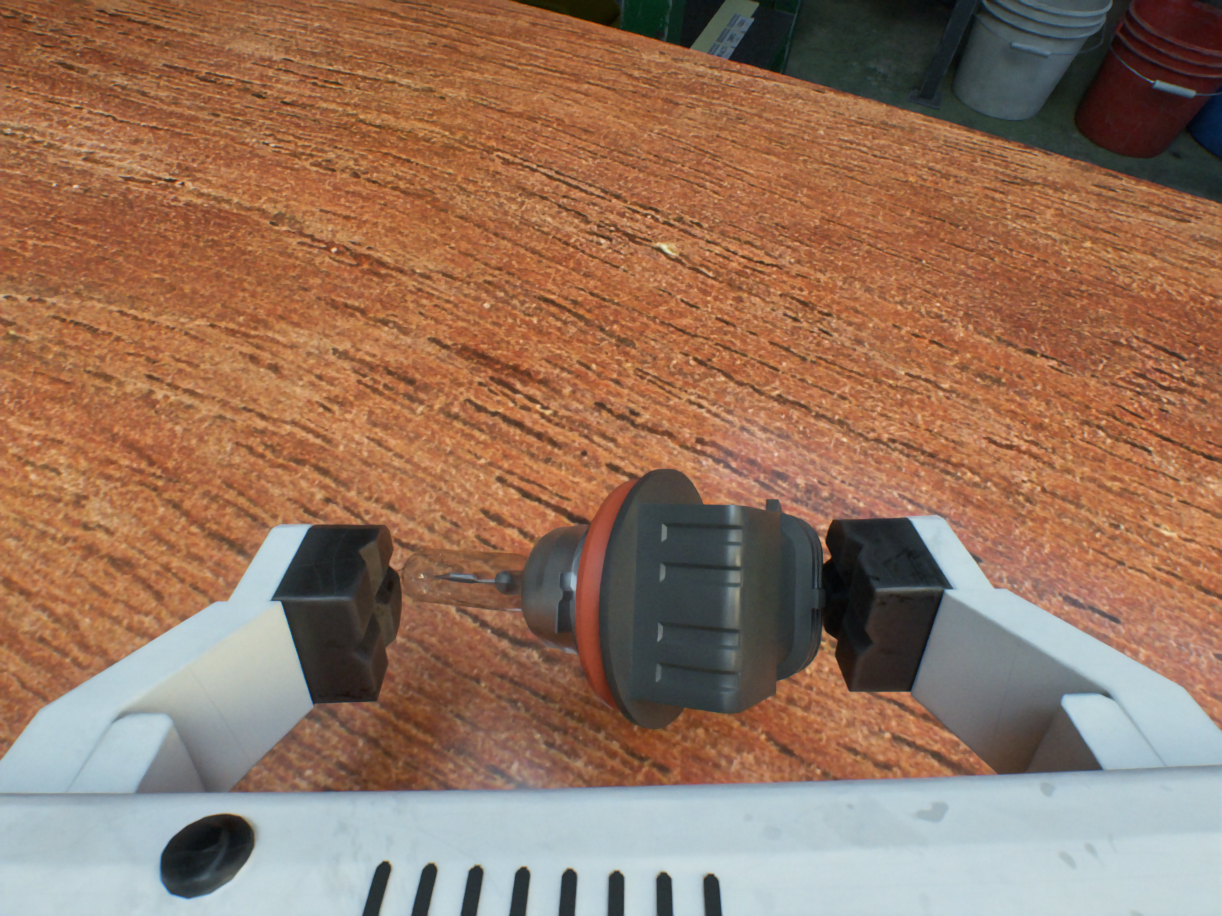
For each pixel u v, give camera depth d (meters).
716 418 0.191
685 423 0.190
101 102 0.254
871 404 0.198
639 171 0.250
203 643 0.076
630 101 0.275
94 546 0.160
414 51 0.286
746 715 0.149
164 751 0.065
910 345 0.211
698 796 0.053
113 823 0.051
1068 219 0.252
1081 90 1.865
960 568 0.089
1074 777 0.055
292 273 0.211
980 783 0.054
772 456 0.186
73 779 0.062
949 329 0.216
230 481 0.171
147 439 0.176
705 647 0.078
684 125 0.268
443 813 0.052
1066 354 0.214
